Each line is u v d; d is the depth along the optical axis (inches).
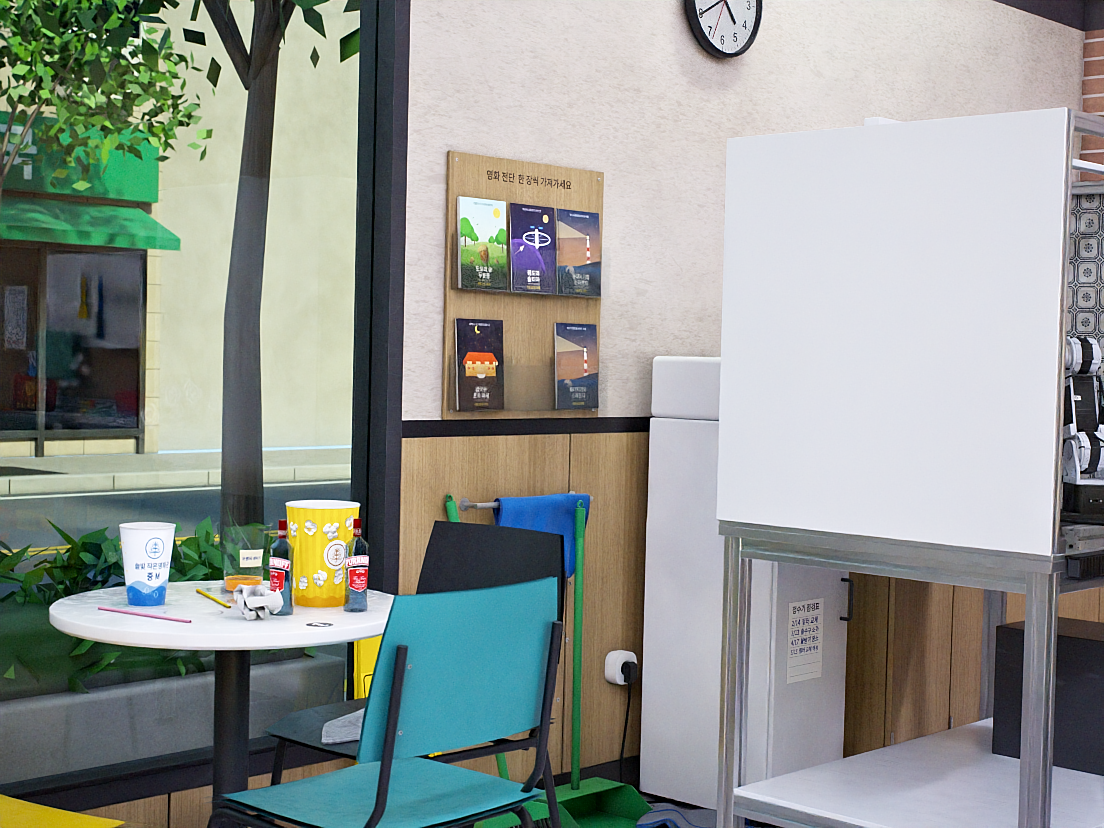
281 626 103.17
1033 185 121.10
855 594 175.82
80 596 113.39
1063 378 120.82
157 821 131.99
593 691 168.97
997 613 172.58
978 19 218.30
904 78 206.02
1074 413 133.01
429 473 151.45
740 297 139.68
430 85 149.54
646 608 171.40
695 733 167.13
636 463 172.30
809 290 134.82
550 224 160.23
